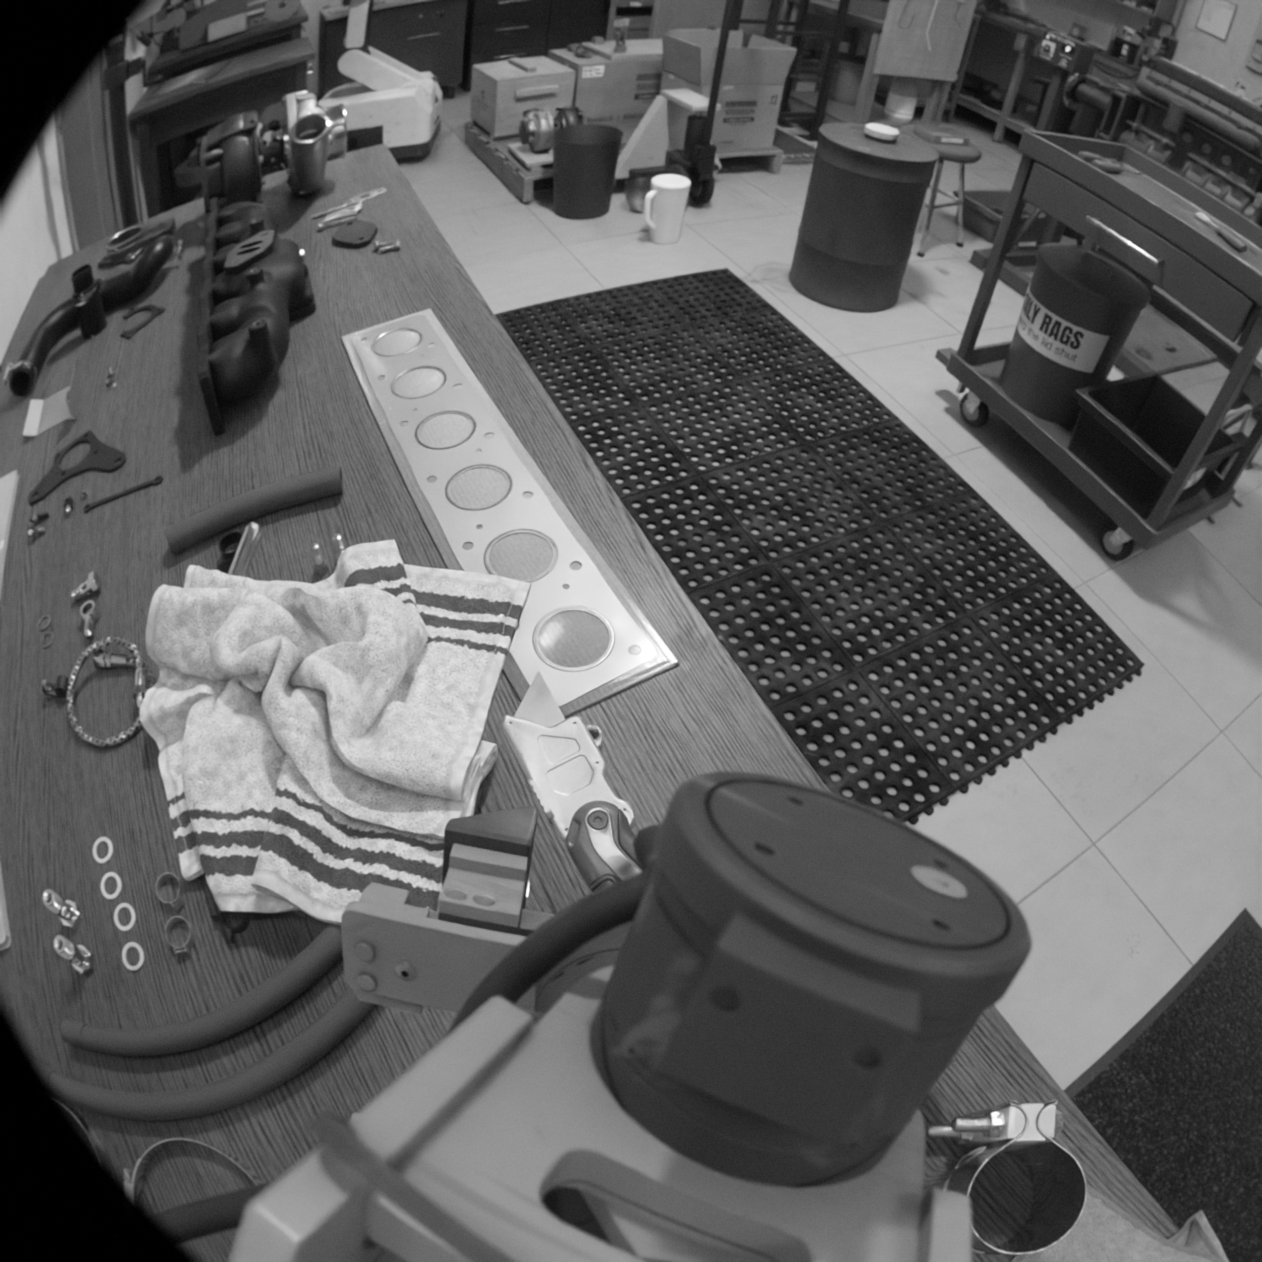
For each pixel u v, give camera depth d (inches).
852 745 58.97
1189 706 67.12
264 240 28.55
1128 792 60.11
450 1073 3.40
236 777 16.34
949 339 100.44
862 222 90.69
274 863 14.92
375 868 16.14
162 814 15.96
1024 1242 12.74
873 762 57.86
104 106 55.37
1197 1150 40.66
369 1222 2.45
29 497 20.92
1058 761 61.02
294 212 38.39
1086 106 103.30
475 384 28.93
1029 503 81.03
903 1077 3.77
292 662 17.47
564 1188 4.33
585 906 4.92
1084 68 91.59
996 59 192.68
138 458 23.62
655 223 102.89
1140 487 71.99
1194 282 56.88
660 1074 3.83
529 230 103.93
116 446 23.79
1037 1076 16.43
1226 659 71.92
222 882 14.62
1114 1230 13.60
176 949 13.74
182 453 24.21
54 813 14.60
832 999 3.20
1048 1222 12.93
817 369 88.94
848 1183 3.92
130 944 13.37
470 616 21.94
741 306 95.68
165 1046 11.75
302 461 25.00
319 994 14.53
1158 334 117.60
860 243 92.86
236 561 19.13
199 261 33.83
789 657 62.49
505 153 112.65
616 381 81.47
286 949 14.96
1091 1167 14.85
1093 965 50.09
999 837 55.88
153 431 24.68
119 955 13.09
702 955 3.82
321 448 25.57
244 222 31.11
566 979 6.92
